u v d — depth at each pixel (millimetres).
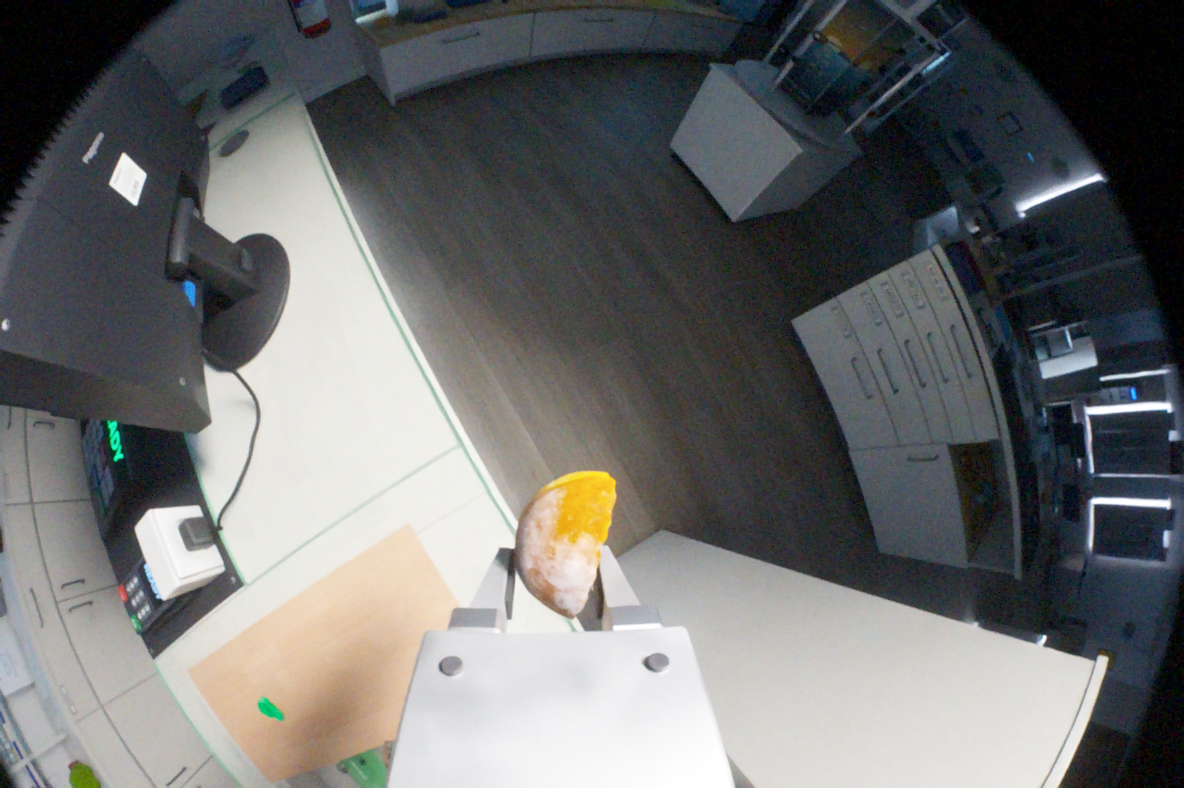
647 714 82
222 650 351
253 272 321
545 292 1328
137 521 329
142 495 328
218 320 326
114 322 116
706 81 874
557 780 68
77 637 465
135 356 143
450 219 1270
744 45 1492
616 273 1363
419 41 830
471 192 1277
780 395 1467
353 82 1139
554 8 852
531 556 136
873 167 1636
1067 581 1822
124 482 282
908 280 753
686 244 1402
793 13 1018
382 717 384
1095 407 1136
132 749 477
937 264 620
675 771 68
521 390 1325
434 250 1267
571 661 97
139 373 148
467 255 1285
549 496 139
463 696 86
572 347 1346
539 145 1307
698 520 1421
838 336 1168
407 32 755
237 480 343
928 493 1061
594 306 1354
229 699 351
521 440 1328
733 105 888
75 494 649
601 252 1354
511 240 1306
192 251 208
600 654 99
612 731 78
